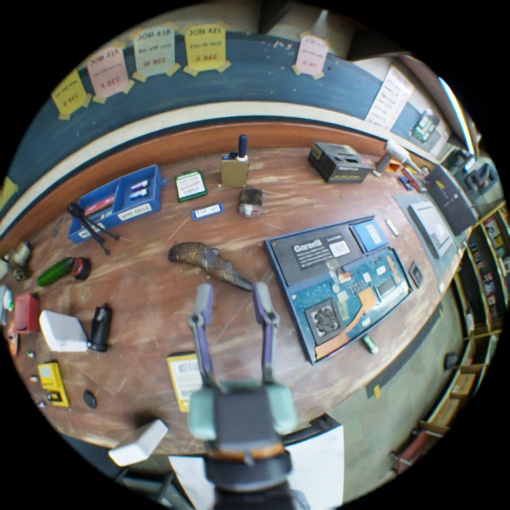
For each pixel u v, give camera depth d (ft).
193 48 0.472
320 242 1.004
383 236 1.101
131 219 1.019
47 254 0.815
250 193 1.074
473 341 2.520
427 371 2.622
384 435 1.888
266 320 0.383
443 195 1.573
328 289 0.904
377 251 1.039
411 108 1.012
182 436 0.527
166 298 0.849
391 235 1.215
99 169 0.954
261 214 1.130
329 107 1.183
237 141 1.345
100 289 0.806
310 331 0.802
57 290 0.725
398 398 2.380
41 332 0.544
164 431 0.487
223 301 0.877
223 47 0.523
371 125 1.345
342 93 1.007
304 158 1.501
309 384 0.722
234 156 1.009
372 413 2.285
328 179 1.309
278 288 0.933
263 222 1.104
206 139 1.221
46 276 0.639
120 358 0.666
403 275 1.000
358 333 0.807
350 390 0.701
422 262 1.148
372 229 1.110
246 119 1.207
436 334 3.147
